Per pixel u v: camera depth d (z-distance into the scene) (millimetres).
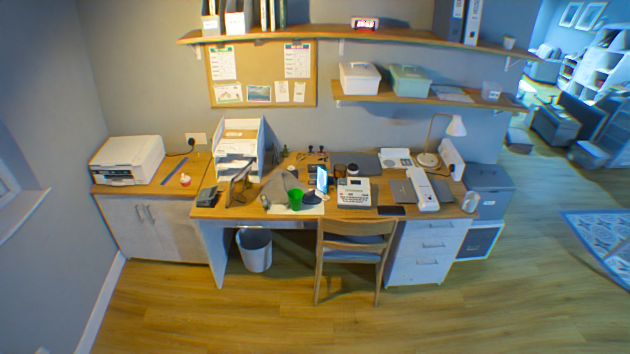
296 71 1859
